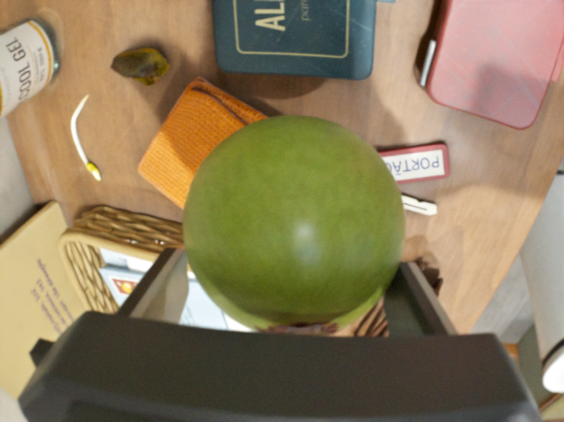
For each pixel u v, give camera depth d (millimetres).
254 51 185
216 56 191
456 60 160
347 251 107
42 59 205
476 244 248
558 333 675
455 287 278
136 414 57
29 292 305
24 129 277
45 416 62
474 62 157
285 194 107
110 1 197
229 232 110
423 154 214
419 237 256
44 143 281
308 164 111
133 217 300
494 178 215
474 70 160
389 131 215
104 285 367
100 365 63
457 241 251
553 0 125
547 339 713
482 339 74
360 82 201
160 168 250
